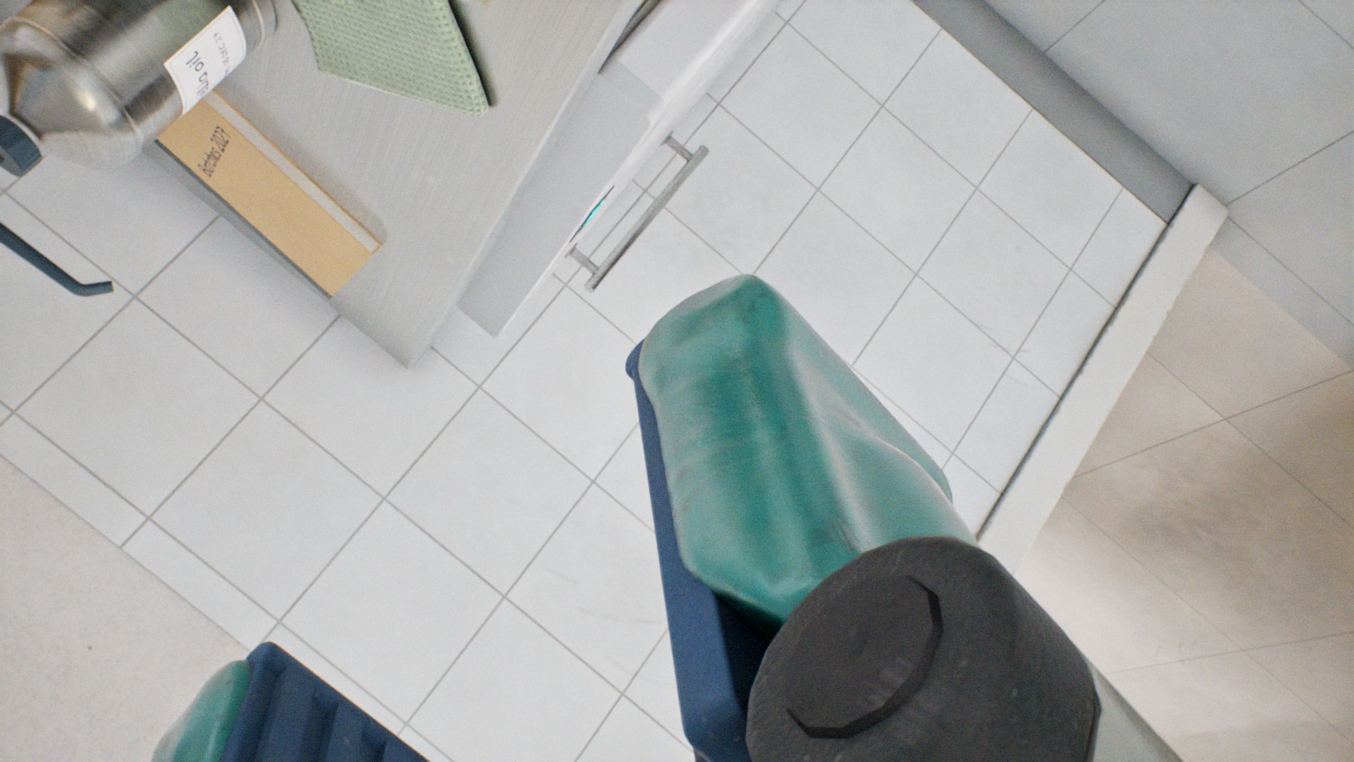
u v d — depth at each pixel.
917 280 1.691
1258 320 1.980
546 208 1.183
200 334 1.404
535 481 1.470
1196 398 2.172
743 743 0.074
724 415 0.093
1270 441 2.149
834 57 1.744
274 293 1.438
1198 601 2.572
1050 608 2.898
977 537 1.616
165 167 1.431
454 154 1.072
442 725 1.371
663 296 1.577
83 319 1.373
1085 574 2.725
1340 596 2.328
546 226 1.205
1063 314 1.745
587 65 0.892
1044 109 1.824
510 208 1.122
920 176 1.735
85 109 0.978
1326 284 1.865
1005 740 0.062
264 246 1.435
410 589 1.398
